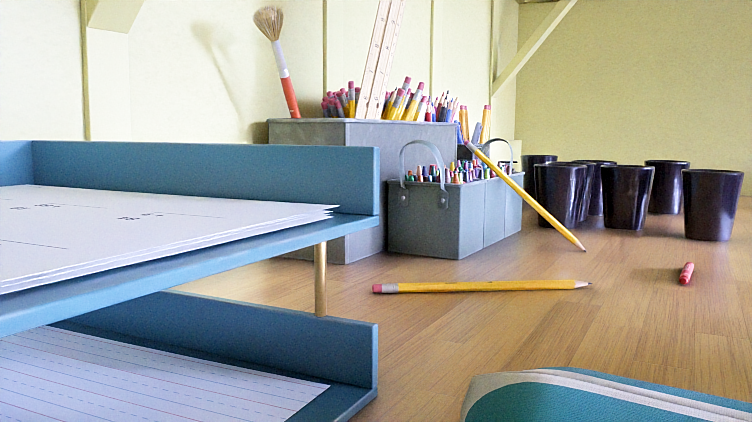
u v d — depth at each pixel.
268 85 0.627
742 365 0.330
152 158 0.330
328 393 0.281
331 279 0.518
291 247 0.217
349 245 0.577
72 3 0.424
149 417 0.254
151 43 0.489
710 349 0.355
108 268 0.162
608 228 0.807
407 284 0.476
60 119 0.423
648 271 0.557
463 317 0.415
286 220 0.244
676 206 0.947
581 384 0.186
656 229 0.802
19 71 0.394
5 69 0.386
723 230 0.708
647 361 0.337
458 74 1.111
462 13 1.108
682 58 1.290
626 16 1.331
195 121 0.539
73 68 0.429
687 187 0.722
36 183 0.377
